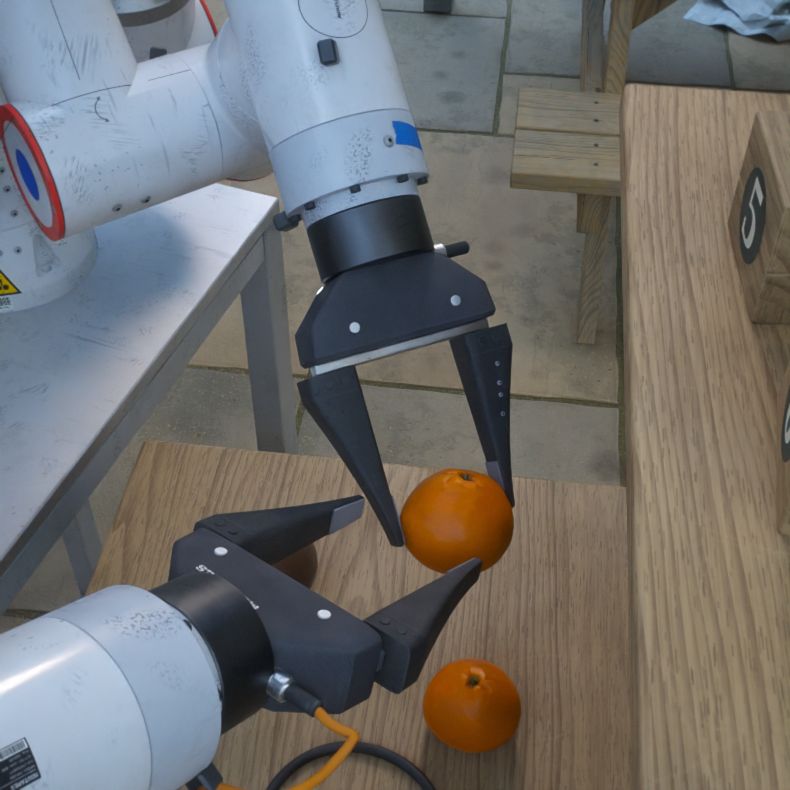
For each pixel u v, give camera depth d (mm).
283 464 898
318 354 590
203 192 1119
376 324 600
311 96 585
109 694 389
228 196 1114
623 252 555
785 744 364
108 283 1022
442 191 2698
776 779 356
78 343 967
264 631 456
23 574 849
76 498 894
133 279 1026
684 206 563
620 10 2171
